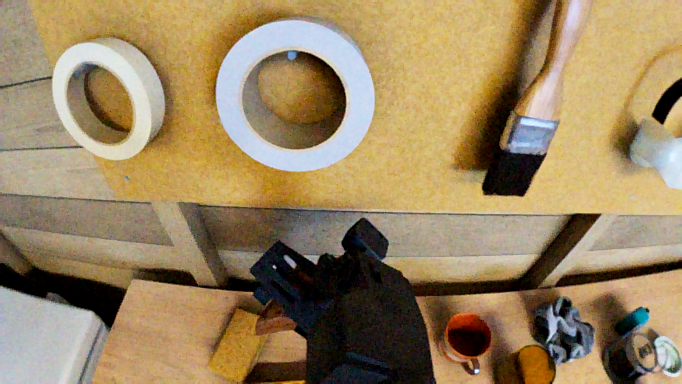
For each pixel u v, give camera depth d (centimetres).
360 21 22.2
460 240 52.6
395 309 17.5
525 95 22.1
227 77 19.4
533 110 22.5
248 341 44.8
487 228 50.3
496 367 45.4
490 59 23.9
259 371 44.5
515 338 49.2
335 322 14.3
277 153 23.2
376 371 12.5
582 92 25.2
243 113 21.1
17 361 40.2
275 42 18.1
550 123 23.0
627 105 25.5
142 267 61.4
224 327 49.7
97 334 53.5
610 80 23.8
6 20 23.1
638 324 42.9
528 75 24.6
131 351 43.8
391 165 32.4
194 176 33.6
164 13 20.9
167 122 28.4
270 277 29.2
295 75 25.5
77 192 44.7
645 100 24.8
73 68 19.0
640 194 35.3
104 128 24.7
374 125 29.0
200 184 34.4
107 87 25.1
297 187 34.7
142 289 53.3
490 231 50.9
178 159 31.8
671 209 37.9
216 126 29.0
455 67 24.6
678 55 20.5
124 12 20.3
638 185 34.0
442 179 33.8
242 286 64.7
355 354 12.4
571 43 18.4
